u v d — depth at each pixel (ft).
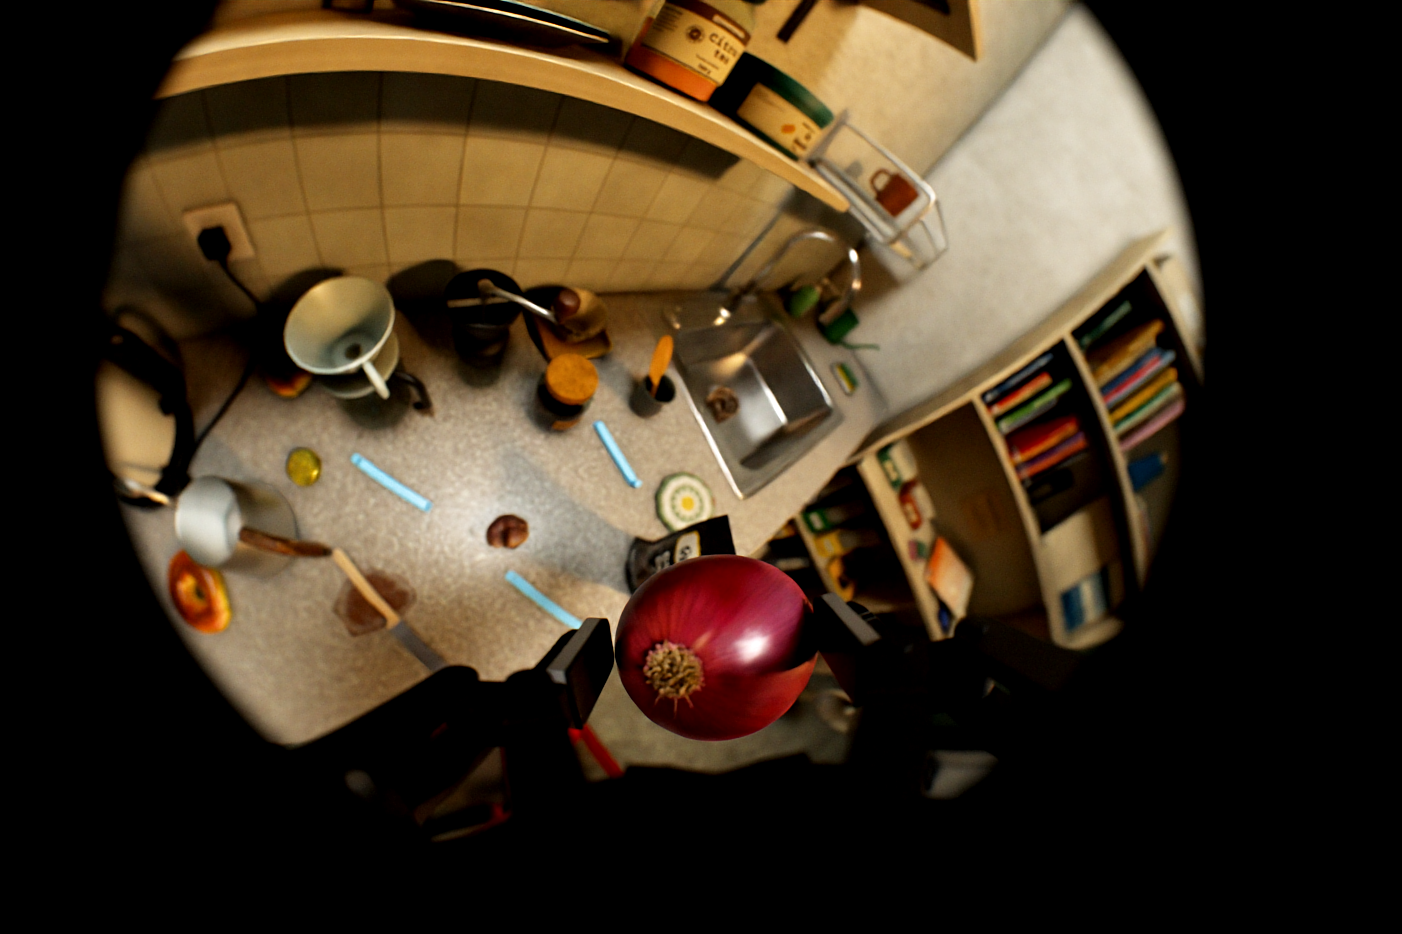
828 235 1.877
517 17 0.324
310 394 0.949
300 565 0.587
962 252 2.436
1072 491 1.349
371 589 0.695
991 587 1.920
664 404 1.595
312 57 0.182
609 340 1.887
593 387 1.265
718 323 2.595
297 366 0.921
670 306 2.392
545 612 0.974
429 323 1.459
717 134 0.668
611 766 1.146
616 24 0.779
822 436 2.393
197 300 0.557
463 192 1.101
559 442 1.459
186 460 0.407
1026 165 1.584
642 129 1.211
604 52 0.866
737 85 0.801
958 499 2.535
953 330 2.648
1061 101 0.972
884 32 0.964
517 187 1.211
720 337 2.783
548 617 0.966
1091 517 0.958
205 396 0.588
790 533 3.641
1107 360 0.951
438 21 0.327
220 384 0.664
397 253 1.155
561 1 0.642
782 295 3.567
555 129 1.055
